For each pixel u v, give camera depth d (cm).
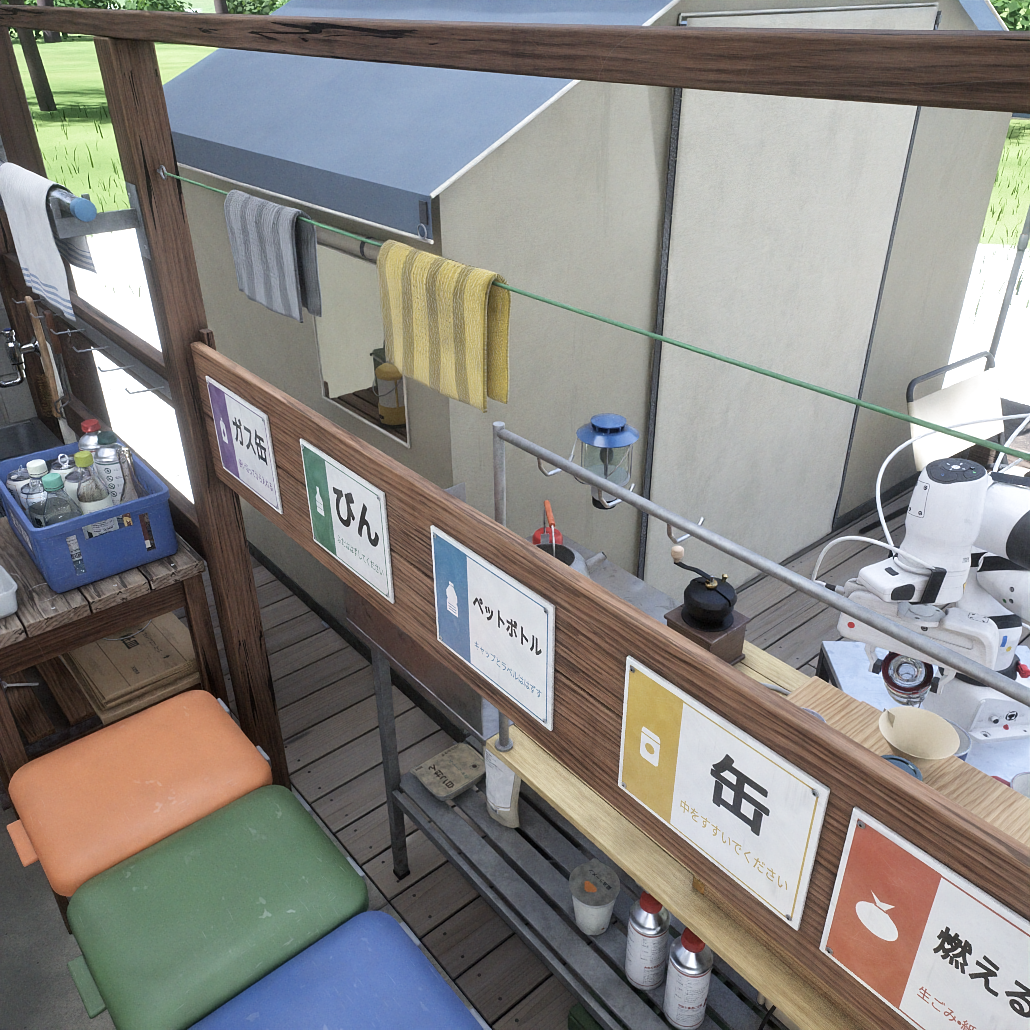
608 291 216.3
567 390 220.8
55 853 152.7
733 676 81.9
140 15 126.3
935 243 311.9
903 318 317.4
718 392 258.5
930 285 320.9
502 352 94.7
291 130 215.1
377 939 137.2
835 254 270.7
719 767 85.6
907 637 79.7
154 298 159.7
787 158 238.4
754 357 264.1
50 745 233.9
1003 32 49.3
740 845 87.0
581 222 202.2
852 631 129.0
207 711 181.3
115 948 136.7
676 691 87.0
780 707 78.3
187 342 161.9
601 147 197.7
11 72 252.0
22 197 156.3
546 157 189.1
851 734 113.3
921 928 72.8
